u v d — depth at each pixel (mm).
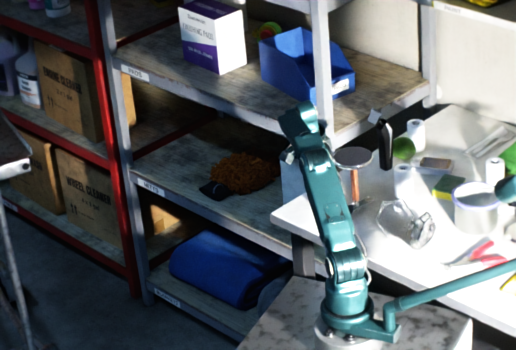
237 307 3742
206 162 3748
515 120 3099
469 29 3086
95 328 3946
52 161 4269
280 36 3286
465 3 2704
